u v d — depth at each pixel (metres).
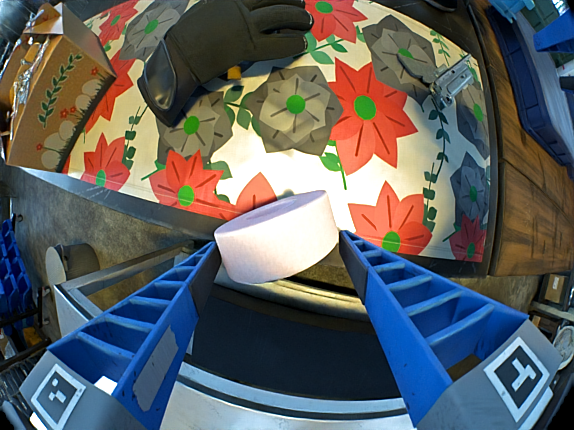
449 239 0.219
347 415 0.191
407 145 0.224
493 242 0.237
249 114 0.227
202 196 0.226
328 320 0.641
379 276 0.075
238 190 0.225
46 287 0.809
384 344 0.057
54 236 0.866
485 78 0.225
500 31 0.200
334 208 0.223
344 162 0.224
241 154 0.226
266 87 0.228
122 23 0.238
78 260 0.704
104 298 0.849
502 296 0.803
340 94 0.226
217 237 0.102
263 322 0.588
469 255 0.218
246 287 0.692
